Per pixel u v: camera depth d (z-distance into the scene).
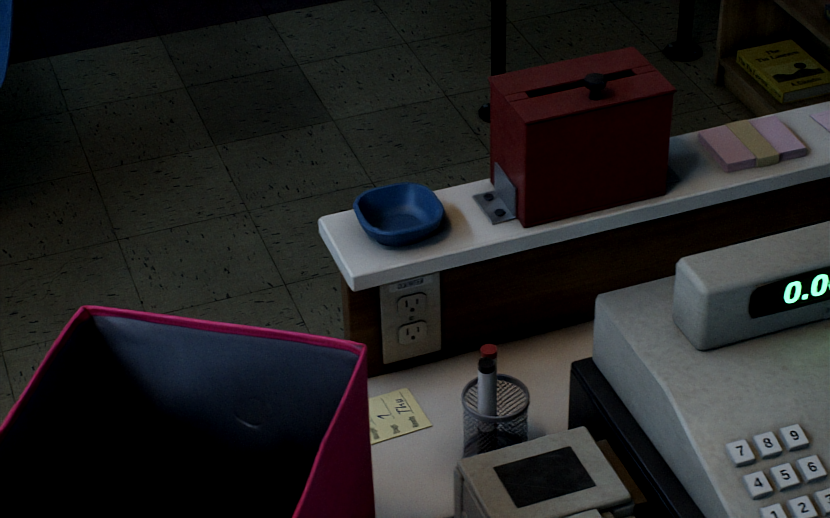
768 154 1.819
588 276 1.844
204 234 3.652
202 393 1.500
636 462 1.543
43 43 4.399
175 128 4.024
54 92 4.184
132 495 1.608
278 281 3.502
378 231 1.689
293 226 3.668
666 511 1.496
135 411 1.536
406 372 1.821
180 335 1.469
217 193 3.784
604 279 1.856
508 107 1.697
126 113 4.089
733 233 1.887
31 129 4.039
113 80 4.226
